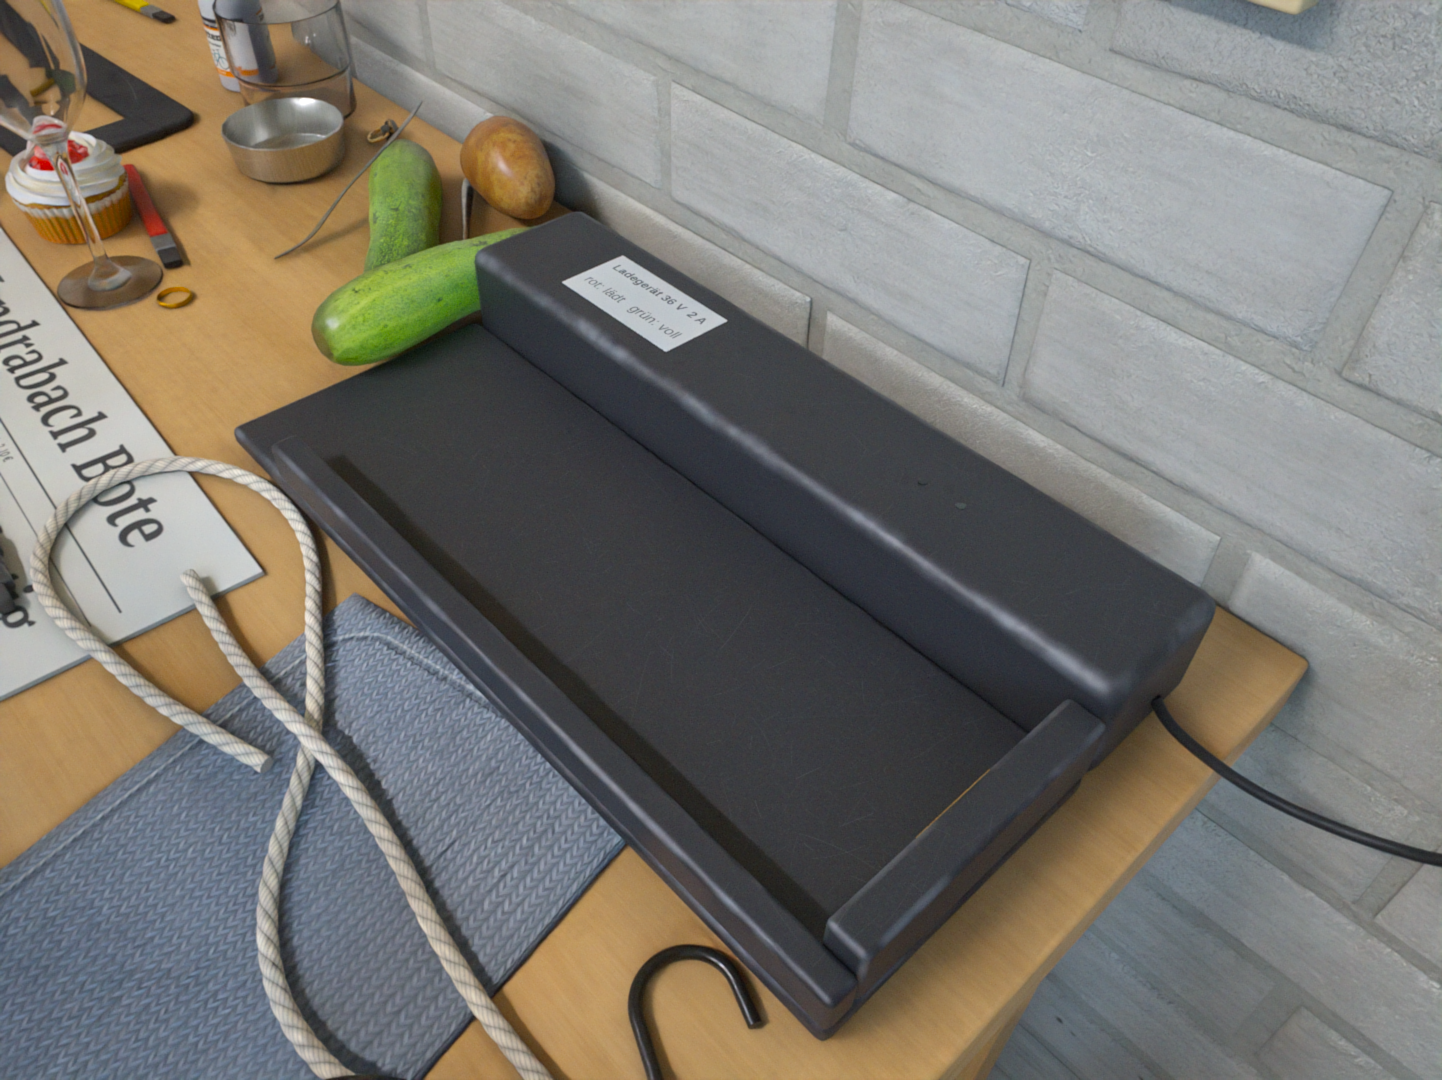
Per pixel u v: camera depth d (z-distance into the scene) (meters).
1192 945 0.642
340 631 0.477
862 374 0.614
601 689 0.443
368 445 0.543
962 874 0.362
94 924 0.383
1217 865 0.594
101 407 0.579
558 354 0.573
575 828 0.414
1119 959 0.704
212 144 0.793
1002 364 0.540
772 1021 0.368
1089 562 0.439
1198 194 0.425
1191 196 0.428
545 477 0.531
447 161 0.783
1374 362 0.406
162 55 0.898
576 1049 0.360
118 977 0.371
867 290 0.580
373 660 0.467
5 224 0.710
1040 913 0.397
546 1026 0.365
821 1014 0.343
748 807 0.407
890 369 0.596
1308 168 0.393
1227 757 0.449
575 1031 0.364
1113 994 0.723
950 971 0.381
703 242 0.665
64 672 0.462
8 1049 0.354
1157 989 0.691
